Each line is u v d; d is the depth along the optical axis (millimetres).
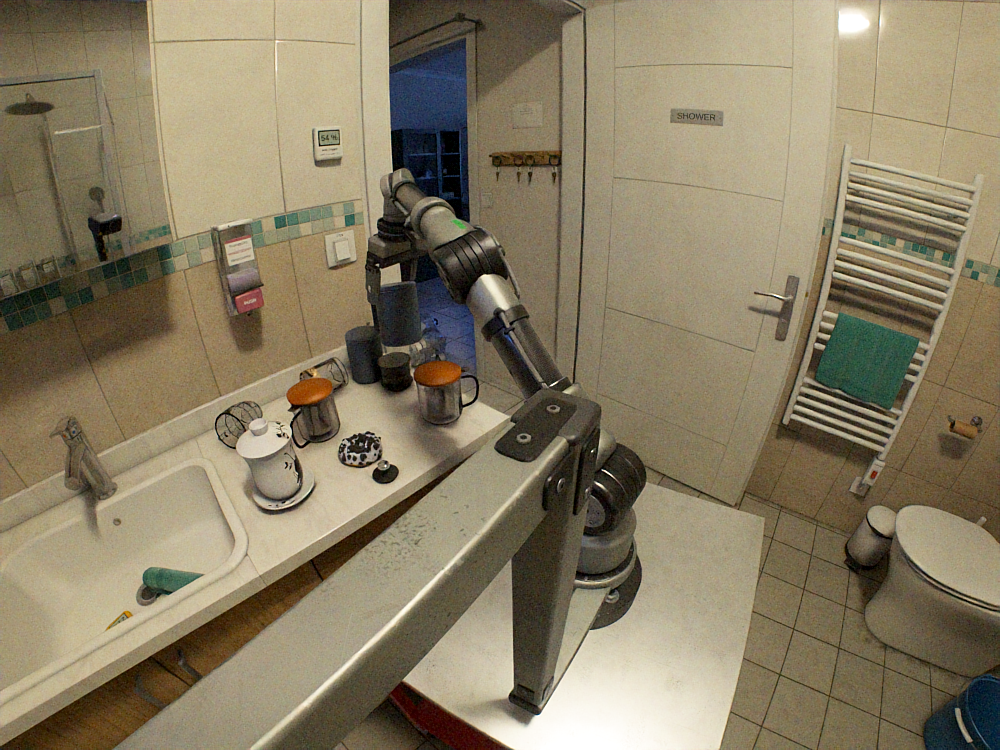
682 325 1521
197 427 727
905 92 735
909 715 636
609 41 1233
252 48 564
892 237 949
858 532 1212
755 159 1090
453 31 1763
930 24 592
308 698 66
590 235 1664
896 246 949
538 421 166
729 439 1531
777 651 970
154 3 386
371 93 813
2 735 172
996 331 764
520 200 1971
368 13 707
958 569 661
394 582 99
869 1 676
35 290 405
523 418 168
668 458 1780
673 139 1258
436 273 4881
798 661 916
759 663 948
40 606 362
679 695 386
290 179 755
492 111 1854
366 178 901
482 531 117
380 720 858
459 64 3870
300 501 596
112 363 556
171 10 413
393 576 101
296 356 908
